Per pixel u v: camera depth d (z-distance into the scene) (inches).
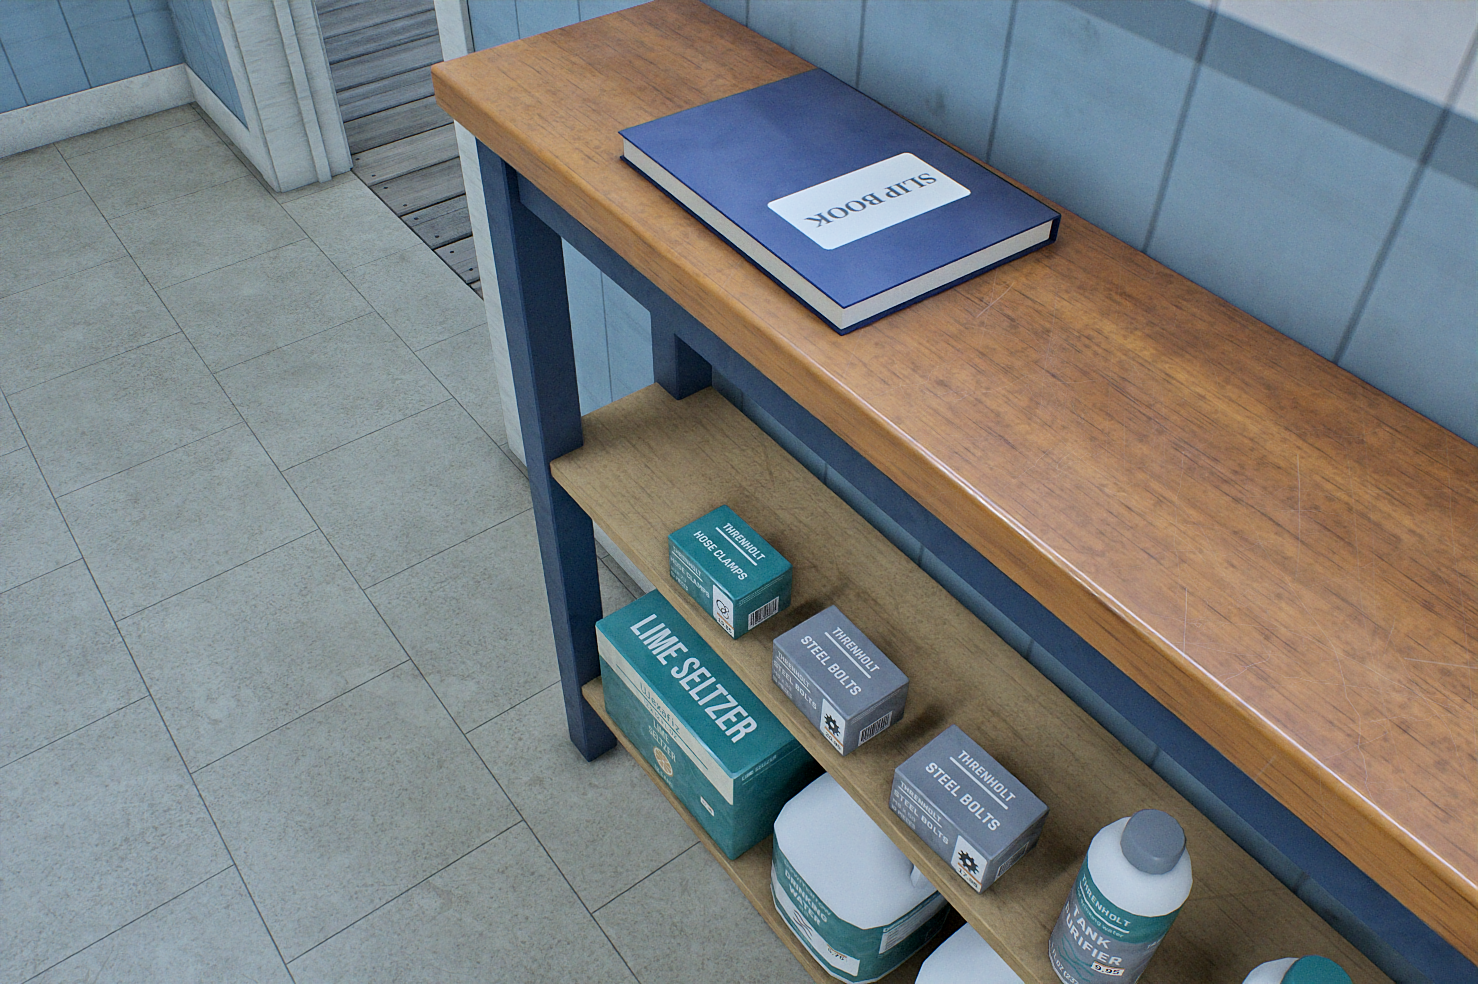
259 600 66.83
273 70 91.20
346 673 63.35
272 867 55.42
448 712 61.69
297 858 55.76
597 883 55.10
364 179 99.09
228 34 88.50
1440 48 21.62
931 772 33.50
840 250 27.43
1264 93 24.82
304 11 90.07
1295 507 22.82
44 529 70.47
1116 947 28.70
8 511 71.49
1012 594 25.30
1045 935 32.28
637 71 35.47
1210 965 31.71
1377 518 22.63
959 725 37.07
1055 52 28.74
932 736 36.77
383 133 104.59
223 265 89.99
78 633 65.00
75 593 67.01
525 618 66.16
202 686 62.62
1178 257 28.42
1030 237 28.65
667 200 30.36
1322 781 18.71
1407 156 22.97
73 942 52.68
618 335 56.17
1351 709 19.51
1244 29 24.57
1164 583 21.41
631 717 51.41
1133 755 36.35
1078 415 24.64
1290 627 20.72
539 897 54.57
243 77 90.43
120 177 98.98
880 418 24.55
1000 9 29.53
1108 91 27.99
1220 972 31.58
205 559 68.95
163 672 63.23
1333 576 21.57
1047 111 29.73
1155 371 25.70
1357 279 24.93
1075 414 24.66
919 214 28.56
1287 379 25.56
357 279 88.84
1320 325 26.11
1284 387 25.37
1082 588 21.50
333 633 65.24
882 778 35.70
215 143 103.09
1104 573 21.57
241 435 76.52
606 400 60.73
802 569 41.57
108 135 104.00
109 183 98.29
